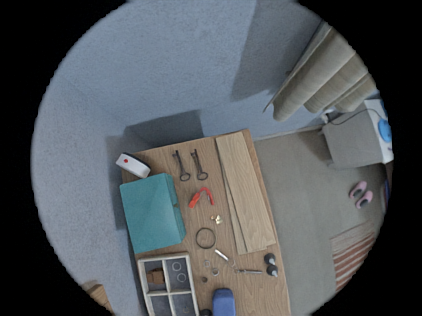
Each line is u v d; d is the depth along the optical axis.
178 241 0.414
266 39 0.385
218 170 0.532
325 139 1.413
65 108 0.342
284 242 1.264
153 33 0.310
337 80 0.395
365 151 0.926
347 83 0.378
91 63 0.334
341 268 1.198
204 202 0.515
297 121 1.138
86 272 0.296
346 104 0.520
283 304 0.452
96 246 0.358
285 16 0.317
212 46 0.381
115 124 0.586
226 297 0.420
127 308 0.381
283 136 1.422
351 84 0.375
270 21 0.330
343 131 1.088
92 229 0.361
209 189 0.522
